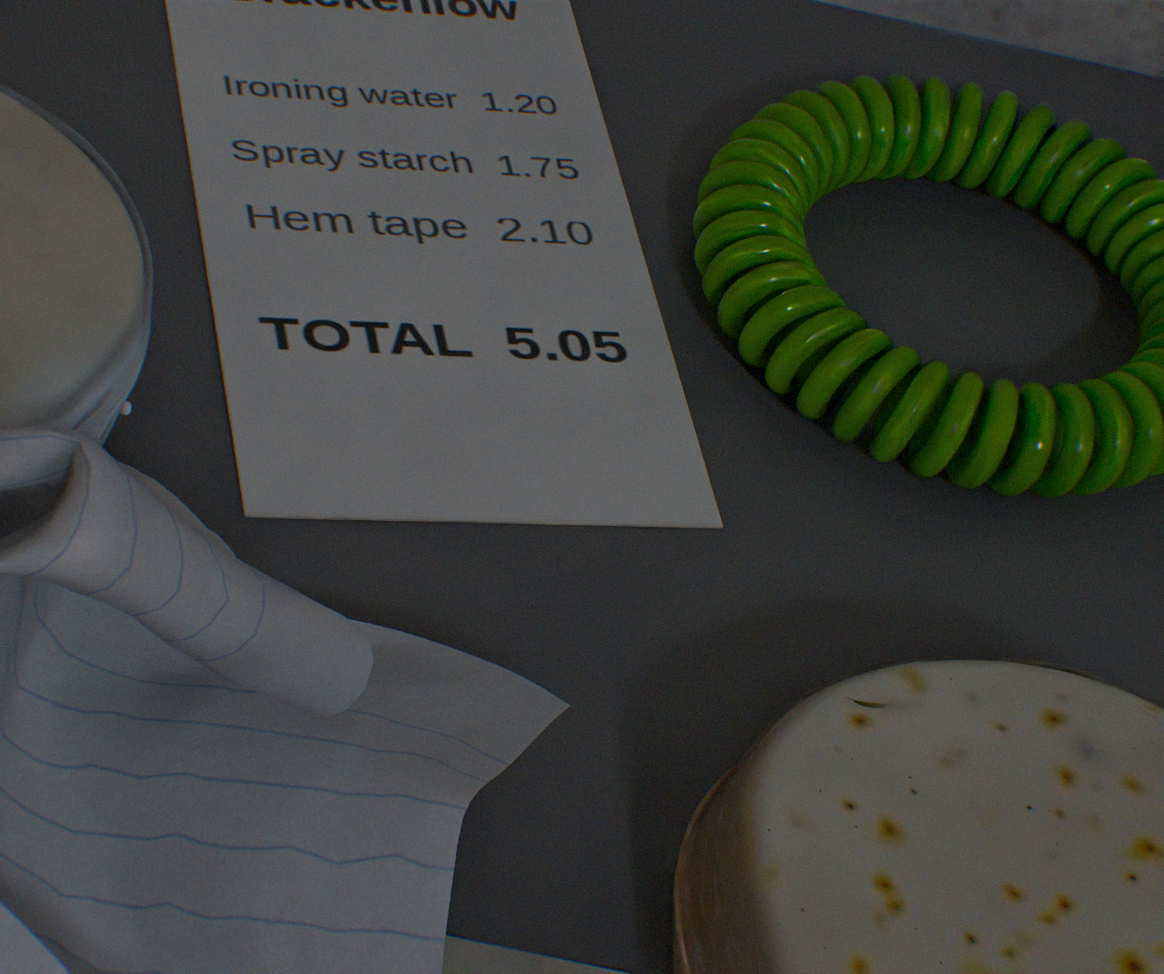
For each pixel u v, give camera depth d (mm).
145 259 361
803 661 369
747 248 398
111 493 273
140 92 415
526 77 435
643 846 343
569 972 328
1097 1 484
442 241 406
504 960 327
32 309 344
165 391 377
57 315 344
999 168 432
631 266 411
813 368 400
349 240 403
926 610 379
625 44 447
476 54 436
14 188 357
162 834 313
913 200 436
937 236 432
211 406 377
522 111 429
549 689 357
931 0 485
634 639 365
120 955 311
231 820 310
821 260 422
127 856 314
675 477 385
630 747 353
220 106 416
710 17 456
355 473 373
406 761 311
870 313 417
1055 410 389
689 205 424
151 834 313
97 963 310
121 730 320
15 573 271
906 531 388
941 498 394
